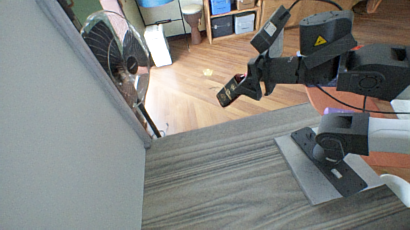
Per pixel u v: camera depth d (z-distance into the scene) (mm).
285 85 1988
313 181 417
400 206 377
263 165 474
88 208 255
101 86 368
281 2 2593
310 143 477
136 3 2405
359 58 257
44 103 222
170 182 469
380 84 236
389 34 2529
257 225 381
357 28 2762
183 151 532
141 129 502
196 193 442
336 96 1778
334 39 250
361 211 378
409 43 2313
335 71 292
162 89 2186
